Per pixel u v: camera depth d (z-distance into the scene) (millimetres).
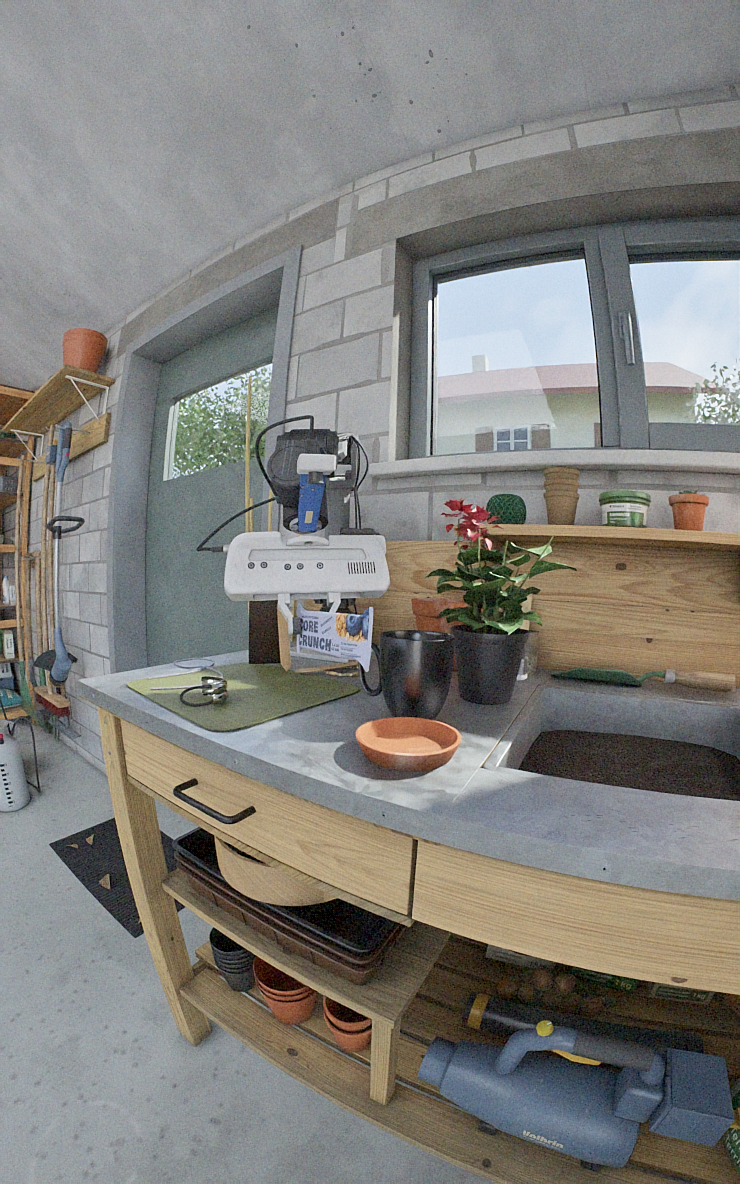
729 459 584
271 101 690
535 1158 328
